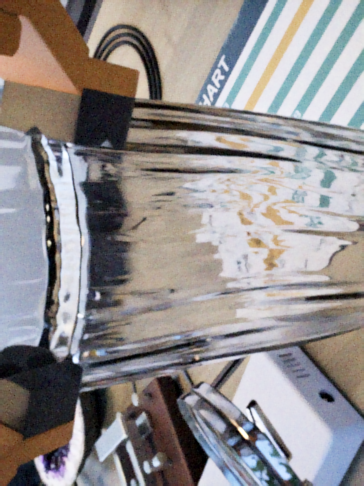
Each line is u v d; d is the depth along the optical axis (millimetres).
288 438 361
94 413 585
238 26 423
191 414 248
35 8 102
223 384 452
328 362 373
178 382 495
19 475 1662
